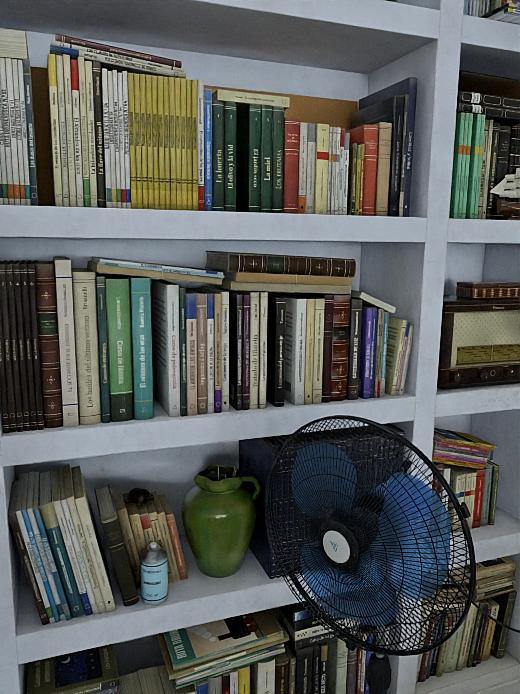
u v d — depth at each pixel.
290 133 1.302
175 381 1.315
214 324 1.323
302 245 1.685
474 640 1.826
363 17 1.294
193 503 1.462
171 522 1.445
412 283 1.514
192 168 1.243
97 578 1.331
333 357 1.452
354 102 1.649
